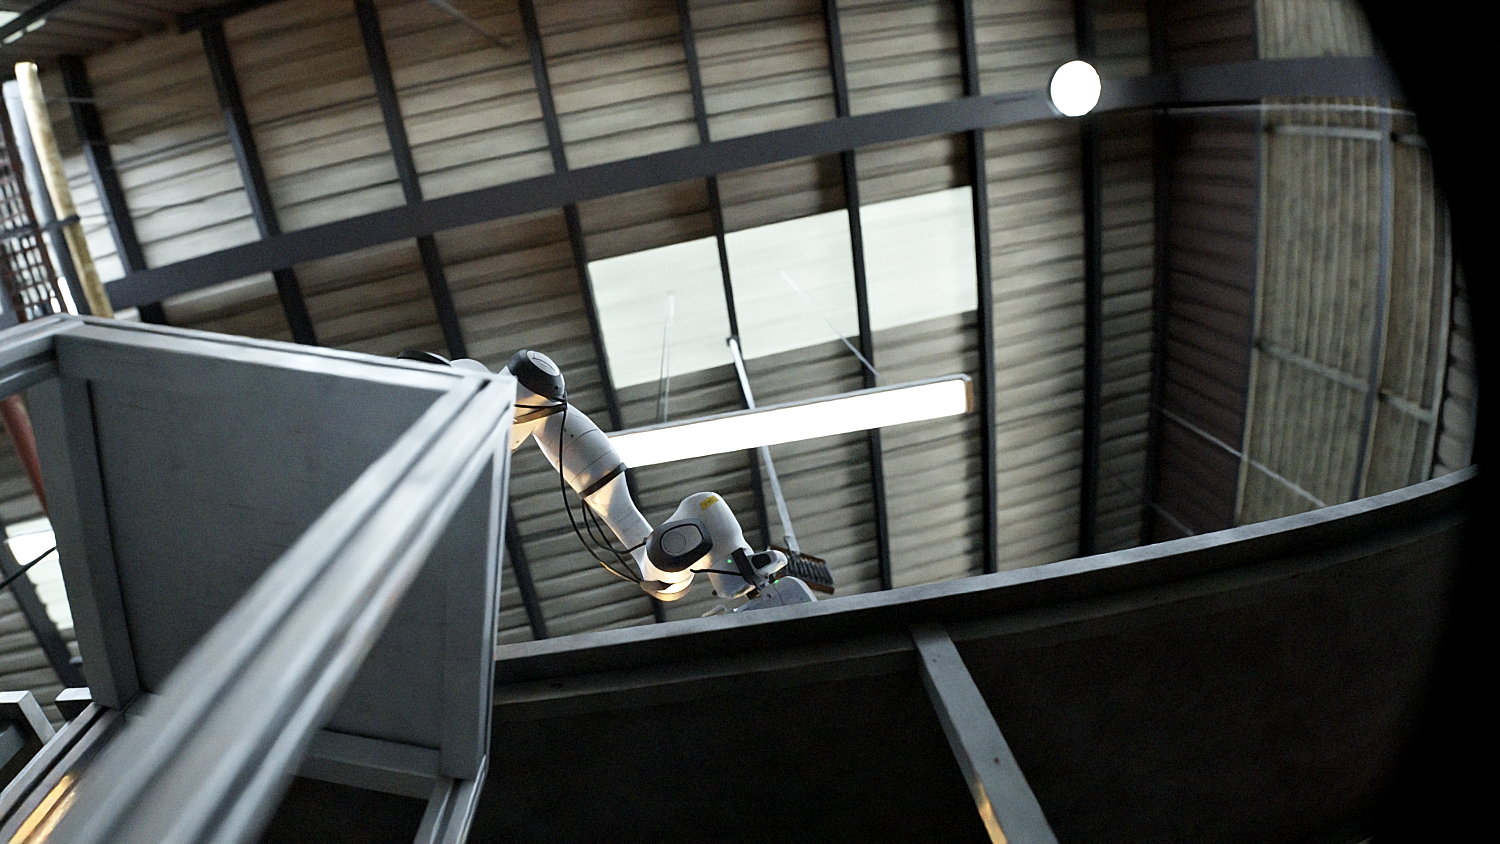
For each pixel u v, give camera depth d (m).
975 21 4.941
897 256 5.407
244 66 4.397
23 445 3.066
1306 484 4.350
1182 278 5.381
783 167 5.089
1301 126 3.775
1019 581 0.809
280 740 0.245
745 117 4.950
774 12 4.731
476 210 4.292
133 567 0.657
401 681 0.692
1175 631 0.825
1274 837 0.966
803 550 6.134
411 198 4.642
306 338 4.878
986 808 0.592
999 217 5.417
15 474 5.006
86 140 4.205
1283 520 0.794
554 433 1.281
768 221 5.218
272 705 0.231
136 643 0.691
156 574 0.659
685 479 5.795
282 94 4.493
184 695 0.225
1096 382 5.813
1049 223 5.487
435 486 0.398
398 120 4.550
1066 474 6.280
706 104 4.871
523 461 5.523
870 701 0.870
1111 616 0.772
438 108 4.645
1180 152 5.121
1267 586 0.755
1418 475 3.356
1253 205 4.416
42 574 5.260
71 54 4.069
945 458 6.036
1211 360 5.191
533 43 4.442
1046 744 0.891
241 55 4.353
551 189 4.313
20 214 3.190
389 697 0.700
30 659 5.476
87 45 4.022
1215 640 0.830
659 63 4.745
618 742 0.904
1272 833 0.962
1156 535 6.364
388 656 0.682
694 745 0.902
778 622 0.832
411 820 0.970
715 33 4.754
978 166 5.094
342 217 4.778
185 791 0.191
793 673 0.808
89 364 0.544
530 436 5.466
